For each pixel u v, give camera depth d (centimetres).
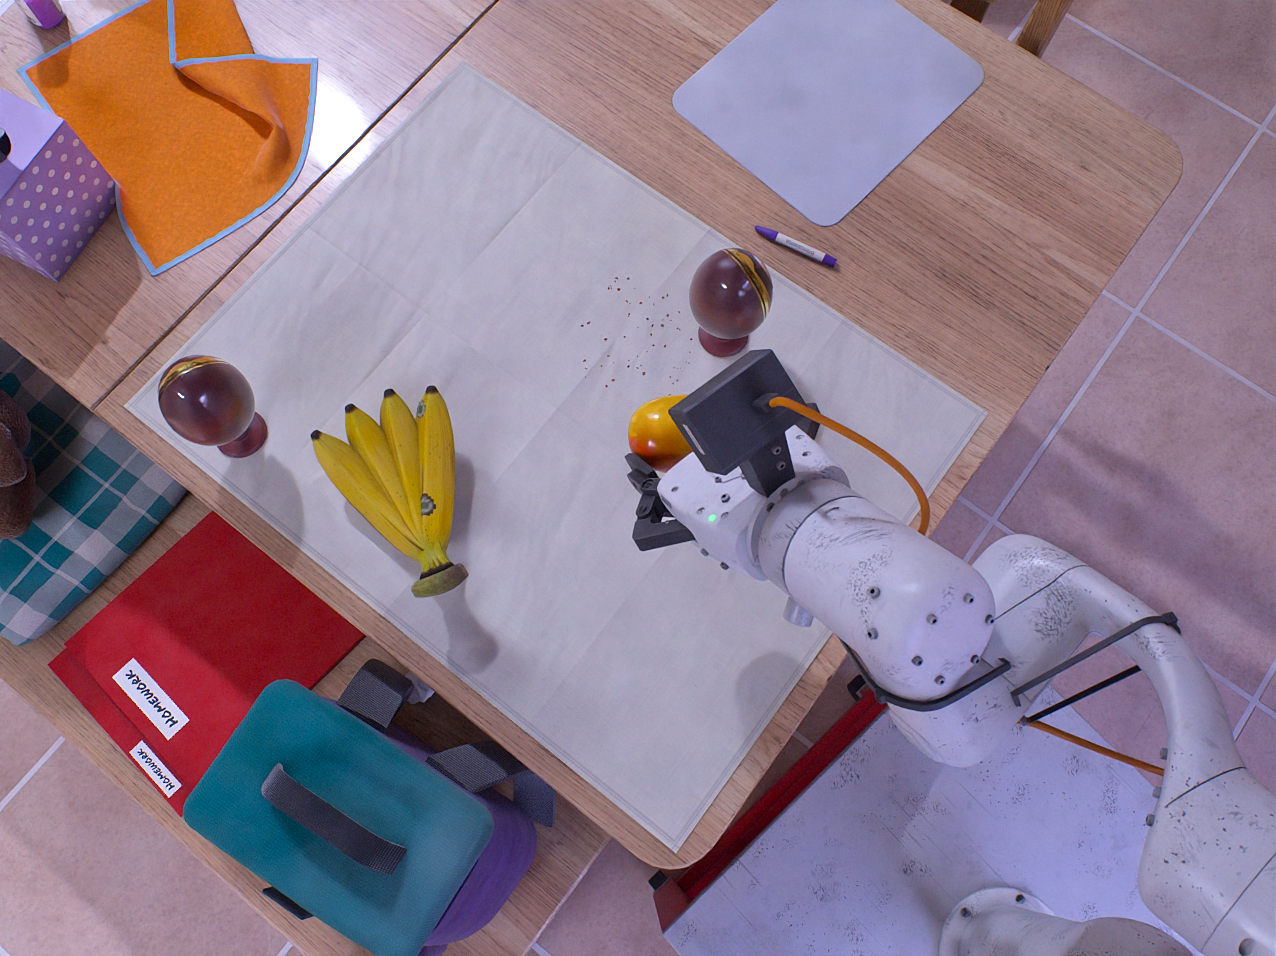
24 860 160.8
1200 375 186.0
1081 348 187.5
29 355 105.0
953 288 107.7
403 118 113.7
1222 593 174.1
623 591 97.9
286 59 115.8
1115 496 179.2
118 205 108.3
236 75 112.8
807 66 115.8
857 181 111.4
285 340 105.5
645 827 91.6
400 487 96.7
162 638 124.1
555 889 117.0
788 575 63.6
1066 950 80.1
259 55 115.1
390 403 96.6
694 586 98.1
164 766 120.7
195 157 111.9
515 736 94.0
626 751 93.5
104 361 104.9
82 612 126.3
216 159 111.9
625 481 101.2
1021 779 107.8
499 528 99.7
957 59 116.1
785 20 117.6
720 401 62.5
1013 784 107.6
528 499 100.6
